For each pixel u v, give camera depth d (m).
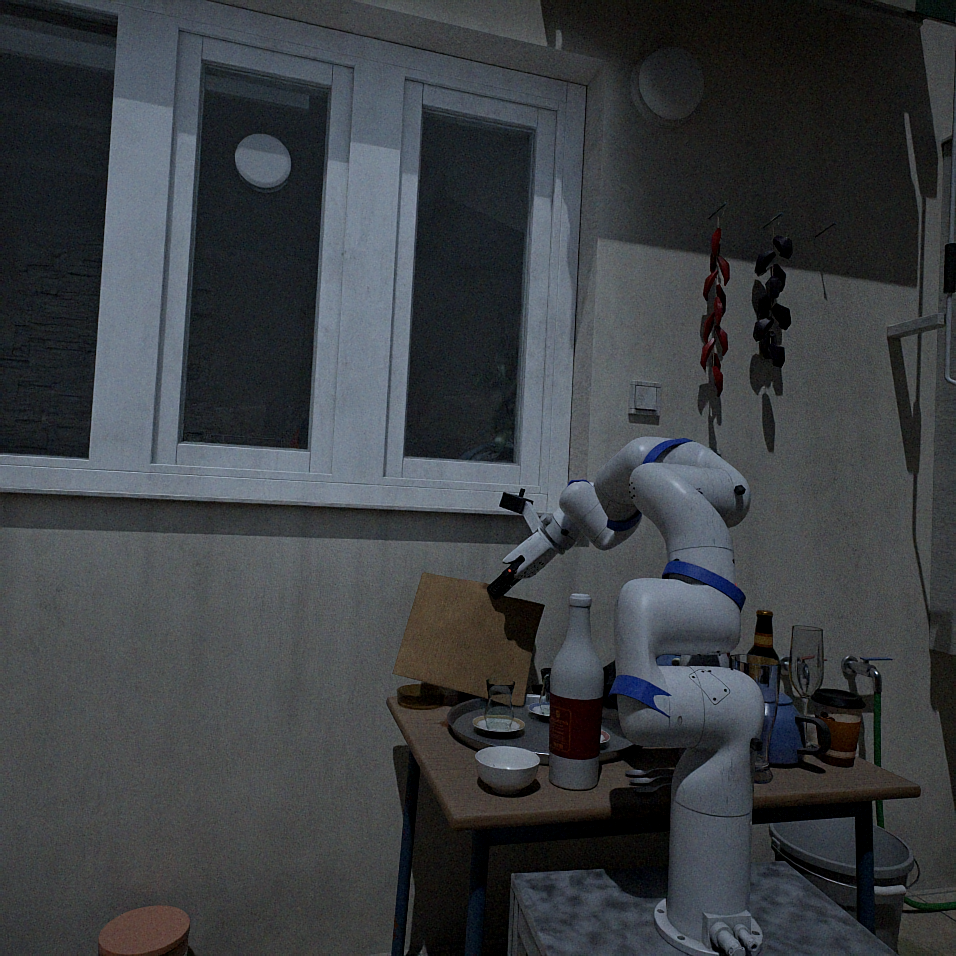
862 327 1.977
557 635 1.714
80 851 1.431
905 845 1.628
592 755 1.090
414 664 1.490
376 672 1.596
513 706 1.500
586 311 1.807
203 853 1.492
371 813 1.586
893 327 1.978
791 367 1.911
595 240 1.781
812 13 1.954
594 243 1.785
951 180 1.853
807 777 1.193
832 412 1.944
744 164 1.886
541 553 1.451
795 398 1.913
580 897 0.954
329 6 1.639
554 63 1.805
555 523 1.455
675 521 0.957
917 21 2.006
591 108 1.855
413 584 1.623
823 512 1.928
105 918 1.440
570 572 1.727
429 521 1.636
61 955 1.418
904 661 1.989
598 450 1.754
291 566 1.552
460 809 0.999
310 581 1.562
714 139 1.863
